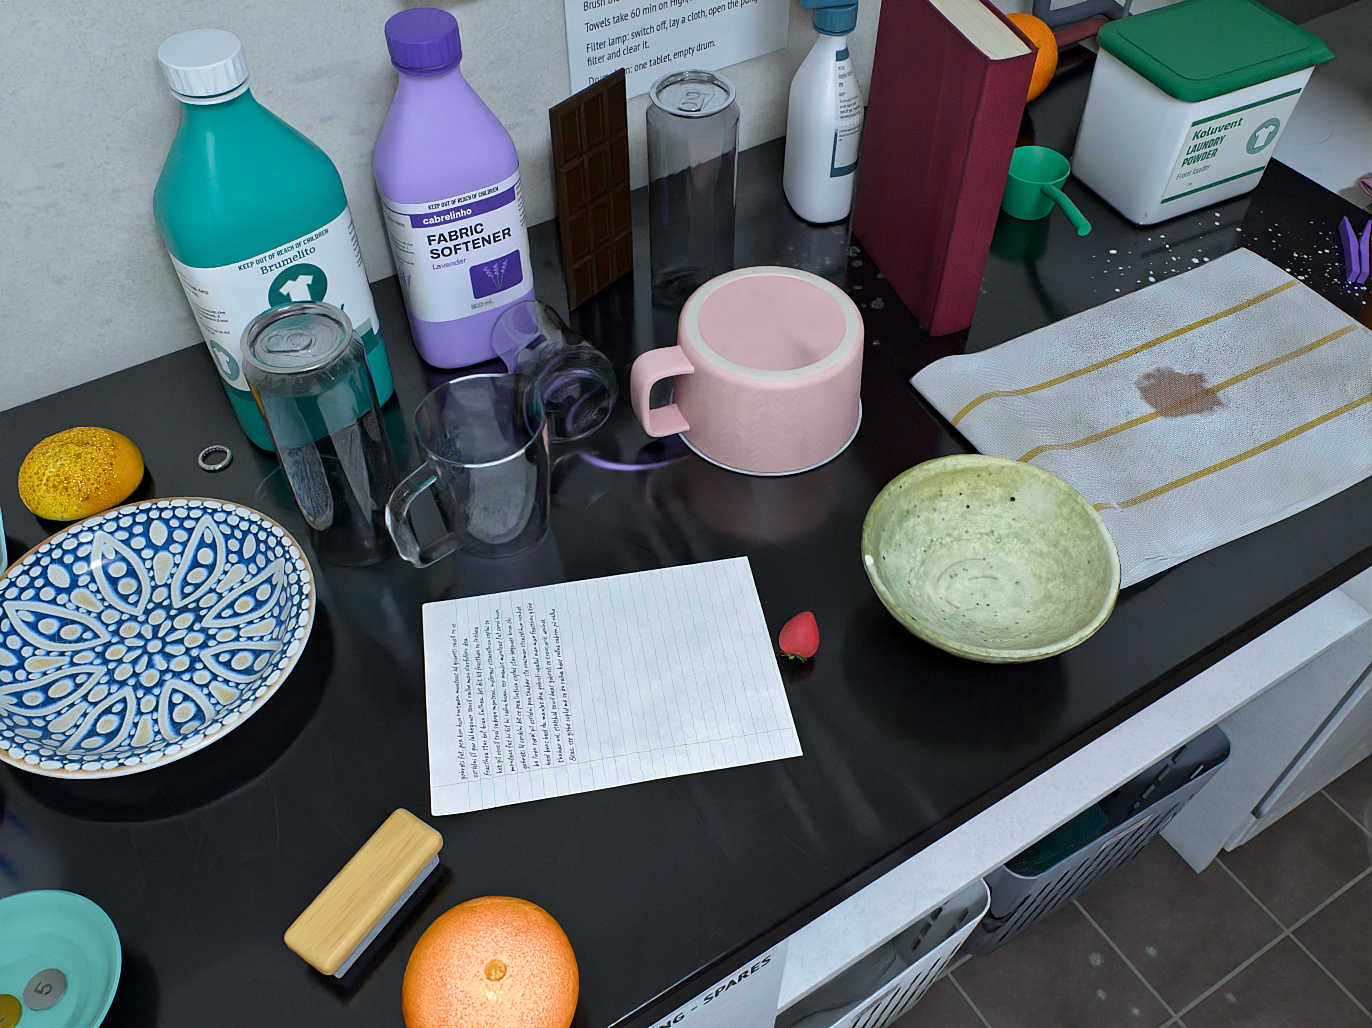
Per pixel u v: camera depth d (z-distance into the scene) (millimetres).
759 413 773
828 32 895
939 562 737
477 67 878
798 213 1001
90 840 640
